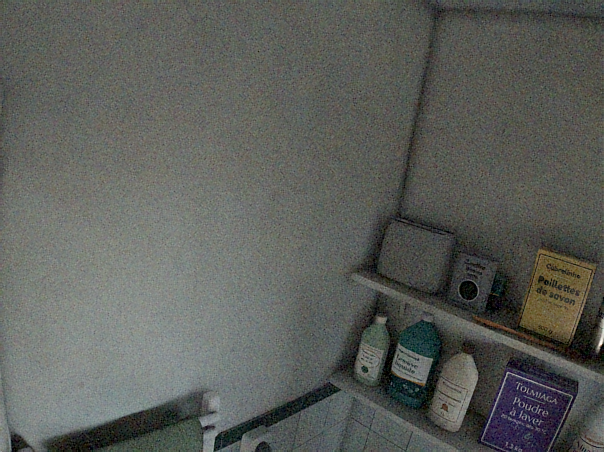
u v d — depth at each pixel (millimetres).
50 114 560
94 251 666
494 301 1084
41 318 621
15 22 486
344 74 1004
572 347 913
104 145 635
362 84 1064
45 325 628
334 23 933
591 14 920
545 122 1051
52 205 596
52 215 600
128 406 787
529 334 961
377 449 1414
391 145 1235
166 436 755
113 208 673
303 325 1145
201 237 822
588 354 882
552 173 1046
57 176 591
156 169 714
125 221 695
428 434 1060
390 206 1319
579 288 885
